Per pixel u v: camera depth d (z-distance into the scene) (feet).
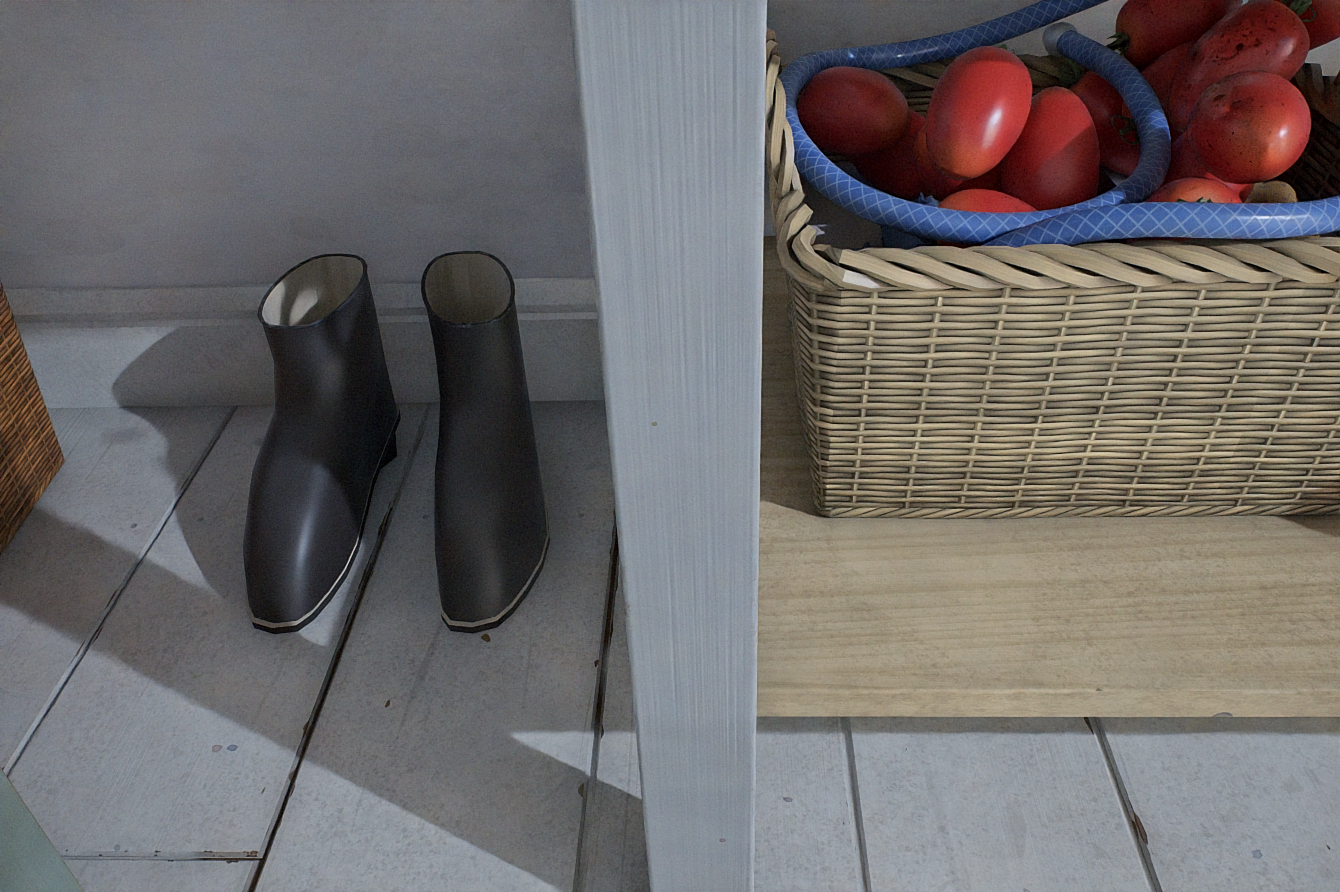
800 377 2.084
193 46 2.921
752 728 1.647
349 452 2.895
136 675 2.629
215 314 3.375
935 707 1.688
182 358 3.468
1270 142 1.571
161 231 3.261
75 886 1.779
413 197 3.166
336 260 3.003
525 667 2.598
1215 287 1.622
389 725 2.473
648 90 1.057
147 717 2.521
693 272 1.177
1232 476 1.888
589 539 2.965
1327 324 1.655
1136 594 1.815
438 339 2.840
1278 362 1.710
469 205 3.176
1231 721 2.386
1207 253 1.573
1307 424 1.797
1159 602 1.798
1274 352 1.697
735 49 1.031
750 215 1.134
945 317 1.665
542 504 2.911
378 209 3.193
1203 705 1.664
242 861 2.204
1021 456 1.865
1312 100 2.142
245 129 3.057
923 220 1.694
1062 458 1.869
